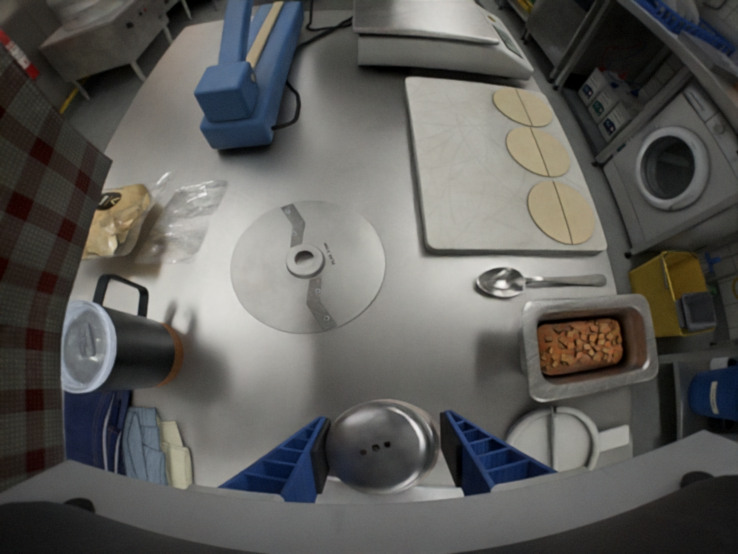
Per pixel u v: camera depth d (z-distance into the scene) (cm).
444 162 38.9
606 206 150.1
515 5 199.3
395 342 33.0
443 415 11.8
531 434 29.8
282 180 38.8
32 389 9.1
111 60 135.2
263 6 46.4
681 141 97.4
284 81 42.8
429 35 39.4
